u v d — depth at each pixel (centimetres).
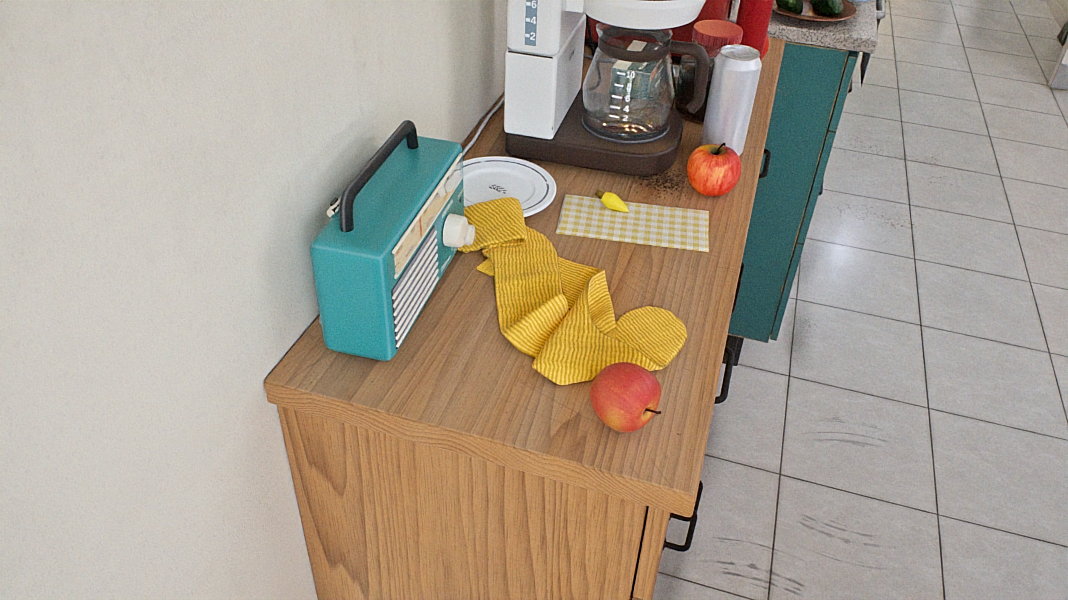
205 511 79.9
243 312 78.9
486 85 133.2
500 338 90.9
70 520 61.9
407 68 102.9
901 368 224.5
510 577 93.6
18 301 53.1
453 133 123.2
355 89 91.0
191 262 69.7
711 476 192.5
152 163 62.6
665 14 106.2
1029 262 267.1
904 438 204.3
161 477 72.0
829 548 178.2
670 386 85.9
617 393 76.8
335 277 80.2
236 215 74.5
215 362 76.2
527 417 81.7
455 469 85.4
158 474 71.5
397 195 86.2
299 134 81.8
